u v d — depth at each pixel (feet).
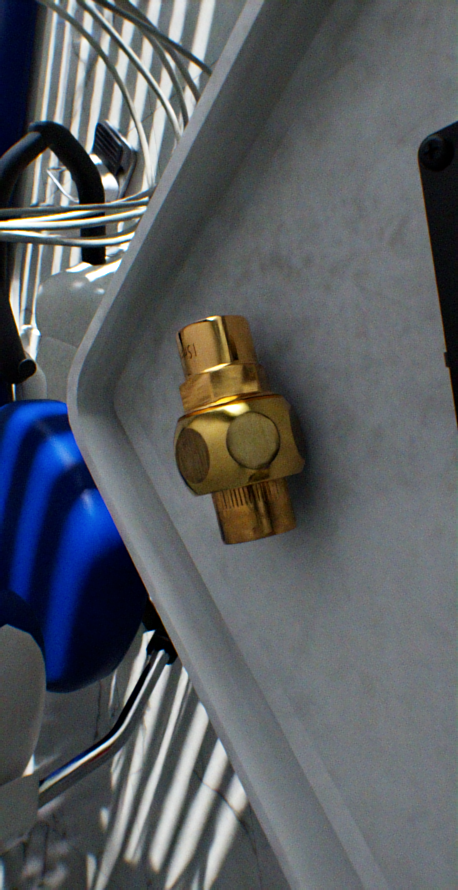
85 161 3.479
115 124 5.384
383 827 0.493
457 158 0.327
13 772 2.035
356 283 0.451
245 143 0.486
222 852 5.526
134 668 6.263
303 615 0.531
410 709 0.461
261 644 0.575
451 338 0.342
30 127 3.334
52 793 2.143
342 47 0.435
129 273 0.559
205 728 5.486
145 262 0.549
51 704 7.907
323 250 0.469
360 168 0.437
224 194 0.521
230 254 0.543
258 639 0.577
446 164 0.332
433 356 0.414
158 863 6.393
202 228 0.542
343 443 0.478
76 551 2.455
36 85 3.647
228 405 0.448
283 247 0.498
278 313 0.510
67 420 2.744
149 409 0.660
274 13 0.411
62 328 4.936
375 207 0.432
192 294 0.587
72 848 7.981
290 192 0.485
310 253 0.478
